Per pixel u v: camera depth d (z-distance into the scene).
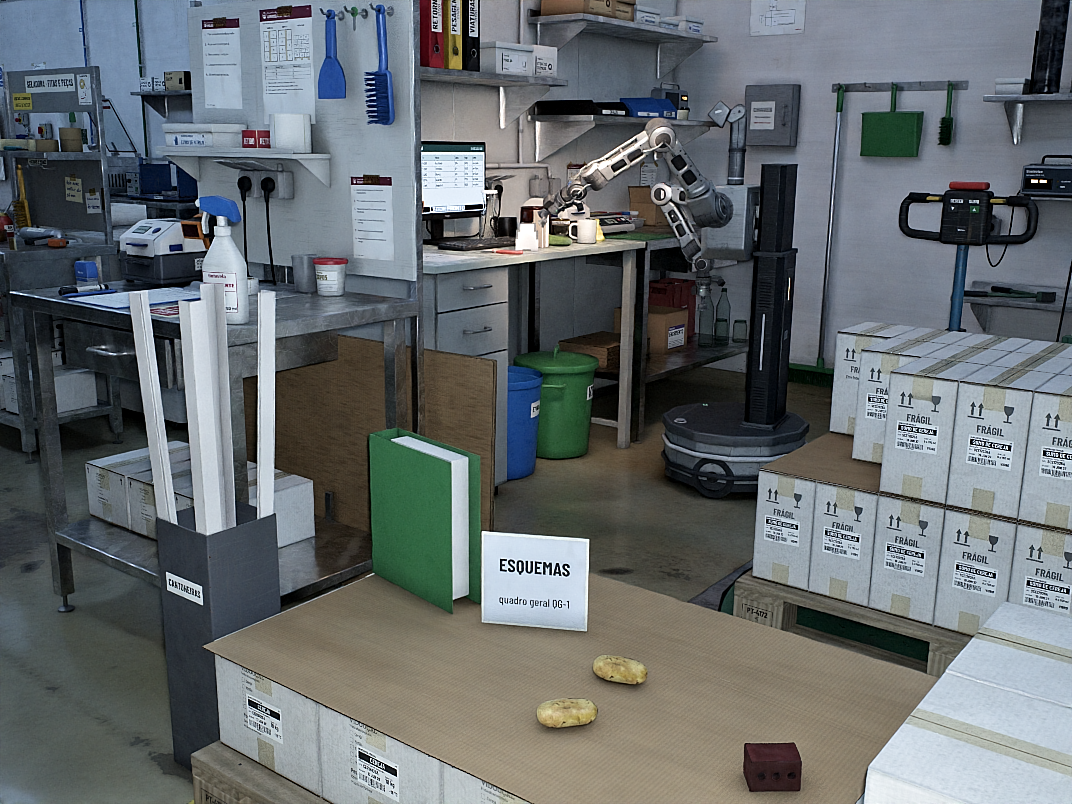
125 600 3.068
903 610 2.670
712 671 1.924
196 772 2.044
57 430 2.881
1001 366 2.652
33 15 9.479
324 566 2.711
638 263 4.576
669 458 4.158
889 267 5.230
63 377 4.468
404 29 2.569
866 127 5.109
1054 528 2.417
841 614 2.726
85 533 2.918
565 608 2.073
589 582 2.309
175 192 7.815
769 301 3.912
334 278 2.760
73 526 2.969
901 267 5.195
